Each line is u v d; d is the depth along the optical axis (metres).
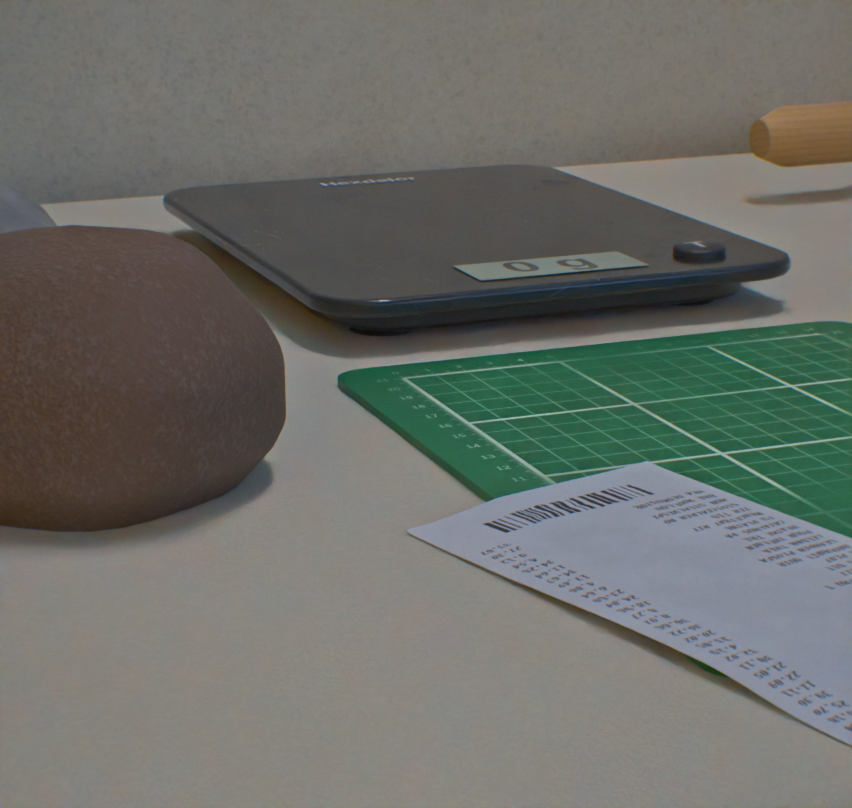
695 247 0.692
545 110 0.998
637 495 0.496
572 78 0.998
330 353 0.641
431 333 0.665
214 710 0.386
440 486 0.514
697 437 0.544
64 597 0.442
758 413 0.565
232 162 0.947
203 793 0.353
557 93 0.998
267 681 0.399
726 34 1.023
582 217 0.759
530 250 0.702
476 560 0.460
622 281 0.661
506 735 0.375
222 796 0.352
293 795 0.352
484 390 0.589
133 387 0.466
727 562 0.451
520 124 0.995
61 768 0.363
